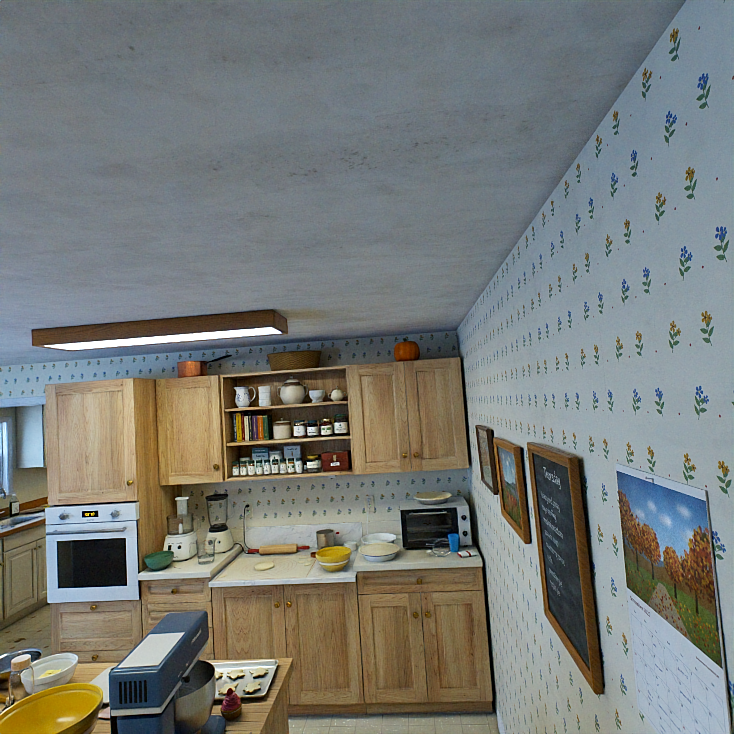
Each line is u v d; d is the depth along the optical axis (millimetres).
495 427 2215
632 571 880
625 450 884
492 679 2953
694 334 649
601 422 985
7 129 787
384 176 1042
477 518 3114
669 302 704
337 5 586
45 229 1203
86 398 3144
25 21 579
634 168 777
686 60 623
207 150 891
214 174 983
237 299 2100
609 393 936
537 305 1387
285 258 1568
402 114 820
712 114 581
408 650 2888
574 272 1076
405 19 615
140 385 3203
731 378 581
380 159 967
